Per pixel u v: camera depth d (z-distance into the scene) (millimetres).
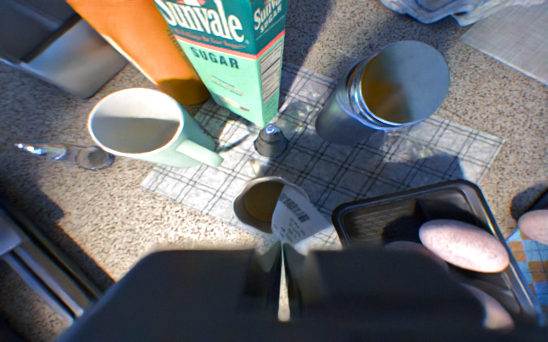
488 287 200
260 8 91
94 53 229
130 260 239
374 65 132
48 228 245
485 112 257
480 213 187
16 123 261
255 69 131
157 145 244
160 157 171
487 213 184
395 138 250
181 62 185
